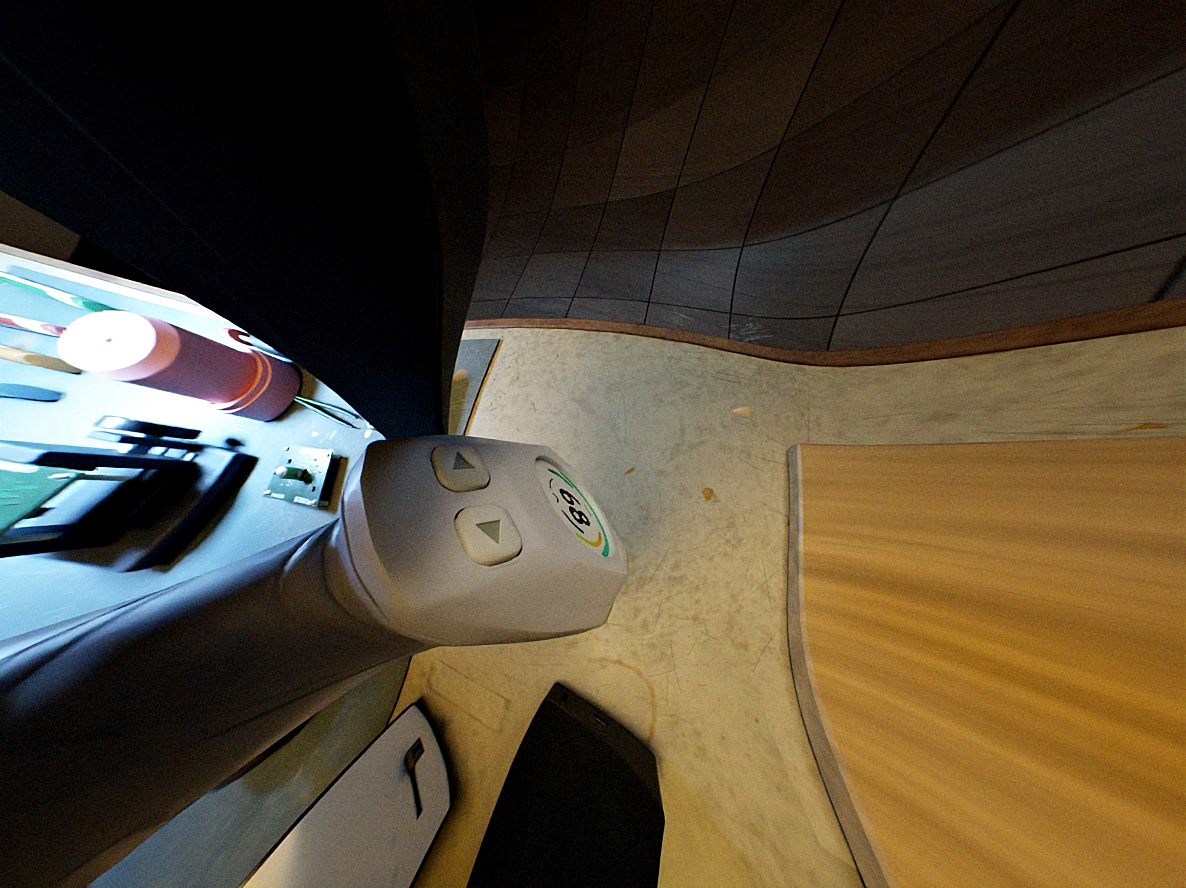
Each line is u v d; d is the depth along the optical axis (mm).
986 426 131
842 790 115
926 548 116
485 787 160
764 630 135
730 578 146
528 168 1421
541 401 198
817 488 128
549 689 160
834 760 114
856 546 120
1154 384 128
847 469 126
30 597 300
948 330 775
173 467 283
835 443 141
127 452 283
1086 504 113
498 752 161
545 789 132
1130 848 104
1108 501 113
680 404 172
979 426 131
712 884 129
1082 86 840
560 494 77
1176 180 768
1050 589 110
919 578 115
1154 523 111
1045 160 820
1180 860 104
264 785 201
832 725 114
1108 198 780
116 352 253
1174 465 113
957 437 132
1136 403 127
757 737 129
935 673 111
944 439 132
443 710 177
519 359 210
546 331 209
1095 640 108
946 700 110
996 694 109
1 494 260
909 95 932
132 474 298
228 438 310
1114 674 107
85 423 354
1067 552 111
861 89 975
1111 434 126
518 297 1239
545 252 1264
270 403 285
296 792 193
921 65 941
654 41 1266
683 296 1012
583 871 124
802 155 985
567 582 52
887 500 121
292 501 246
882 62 973
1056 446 117
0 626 296
